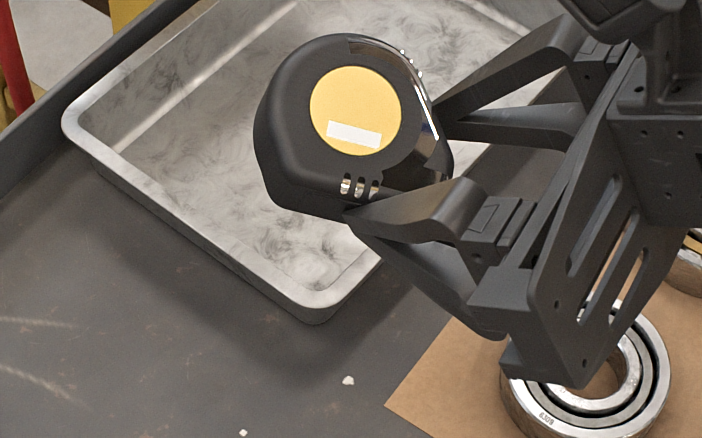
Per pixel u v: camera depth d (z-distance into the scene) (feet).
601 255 1.134
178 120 2.658
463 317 1.289
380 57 1.411
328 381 2.316
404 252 1.347
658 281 1.225
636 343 2.285
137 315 2.393
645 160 1.137
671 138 1.096
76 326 2.376
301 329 2.380
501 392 2.292
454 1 2.881
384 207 1.321
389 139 1.390
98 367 2.326
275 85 1.383
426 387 2.308
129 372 2.321
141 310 2.399
